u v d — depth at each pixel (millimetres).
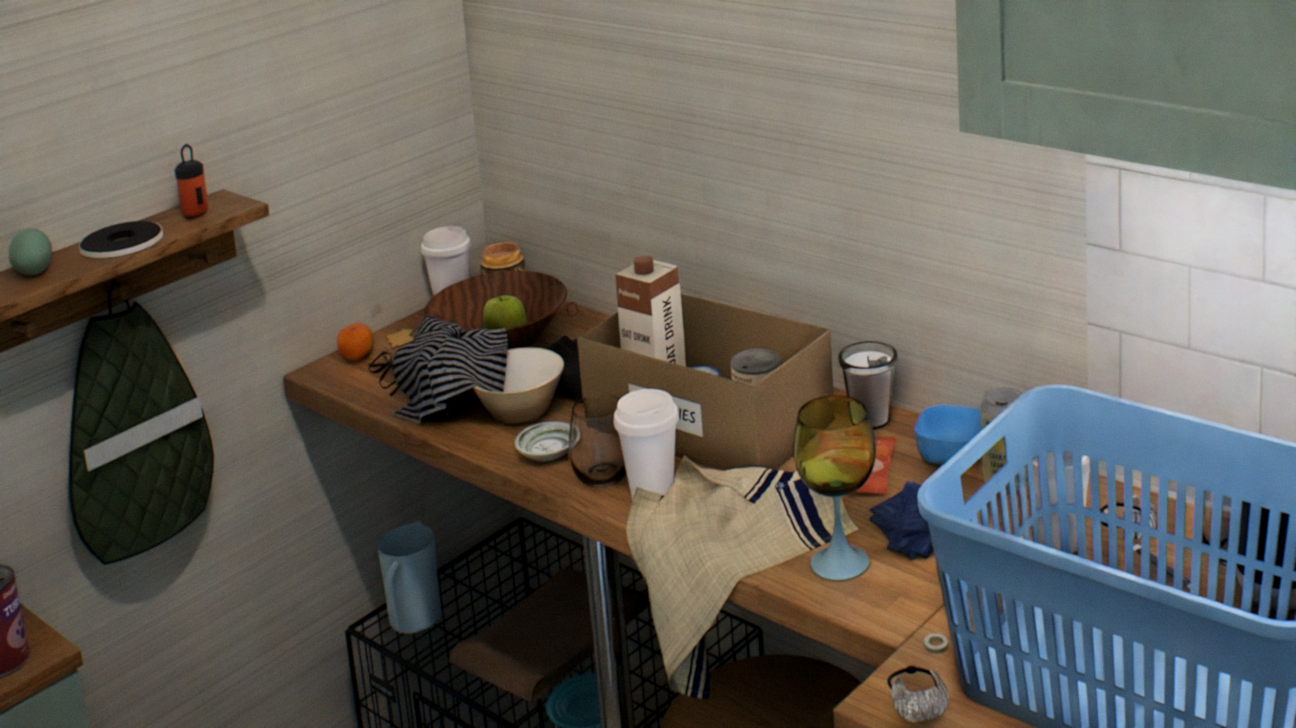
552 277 2796
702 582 2050
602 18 2674
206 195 2454
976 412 2279
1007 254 2222
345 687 2861
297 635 2767
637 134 2677
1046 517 1946
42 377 2357
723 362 2496
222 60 2543
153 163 2466
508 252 2916
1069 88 1735
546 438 2385
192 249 2517
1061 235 2156
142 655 2532
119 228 2392
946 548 1705
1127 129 1689
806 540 2082
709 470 2230
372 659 2904
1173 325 2058
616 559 2271
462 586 3060
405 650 2963
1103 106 1703
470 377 2454
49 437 2375
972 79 1809
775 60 2435
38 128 2316
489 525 3100
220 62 2541
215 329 2581
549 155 2843
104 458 2378
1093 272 2123
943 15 2209
